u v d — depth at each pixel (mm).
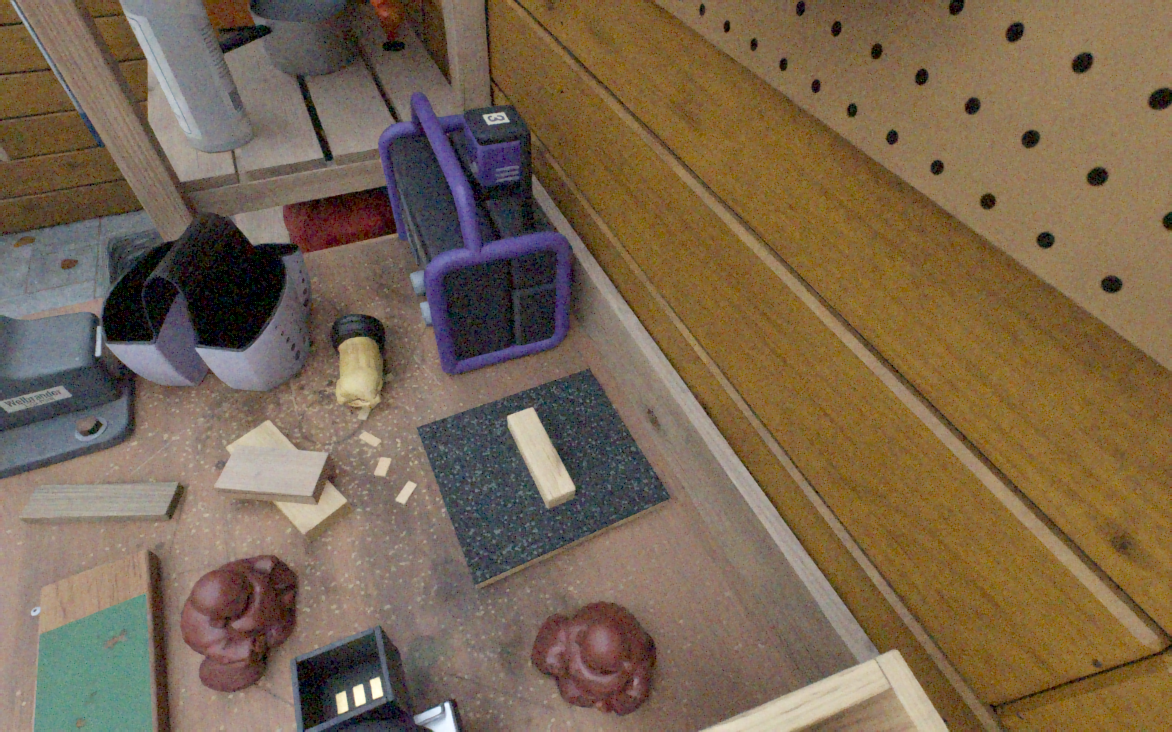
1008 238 220
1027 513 275
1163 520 221
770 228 374
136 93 1944
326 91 935
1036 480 262
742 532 484
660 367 547
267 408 599
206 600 403
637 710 443
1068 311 230
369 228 978
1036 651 289
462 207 512
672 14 363
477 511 522
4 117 1843
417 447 580
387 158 679
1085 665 268
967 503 300
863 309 324
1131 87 175
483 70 778
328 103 911
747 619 491
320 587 488
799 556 435
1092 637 261
